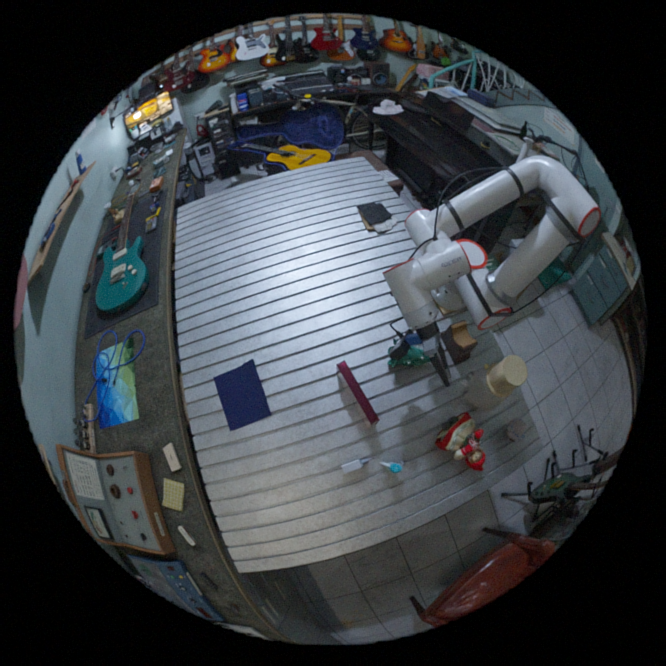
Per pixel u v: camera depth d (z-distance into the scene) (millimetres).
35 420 446
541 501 966
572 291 1893
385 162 2566
